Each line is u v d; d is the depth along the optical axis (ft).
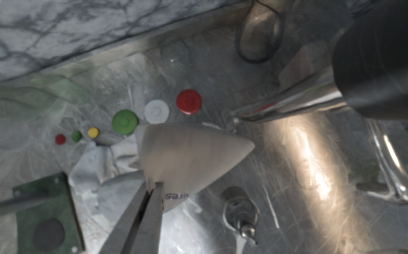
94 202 1.810
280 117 0.504
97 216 1.853
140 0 1.522
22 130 2.000
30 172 1.947
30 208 1.868
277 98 0.458
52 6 1.317
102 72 2.031
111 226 1.817
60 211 1.853
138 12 1.636
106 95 2.002
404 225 1.758
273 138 1.856
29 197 1.697
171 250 1.814
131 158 1.834
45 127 1.993
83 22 1.537
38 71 1.855
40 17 1.368
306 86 0.322
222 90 1.961
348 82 0.189
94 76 2.030
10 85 1.850
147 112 1.933
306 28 1.997
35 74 1.852
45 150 1.966
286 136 1.854
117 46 1.845
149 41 1.903
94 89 2.015
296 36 1.991
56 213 1.853
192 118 1.942
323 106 0.309
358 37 0.170
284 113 0.446
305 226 1.789
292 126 1.862
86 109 1.995
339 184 1.786
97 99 2.002
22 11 1.308
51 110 2.010
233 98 1.917
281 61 1.969
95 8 1.449
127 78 2.013
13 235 1.886
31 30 1.447
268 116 0.557
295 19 2.012
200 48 2.018
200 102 1.921
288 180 1.810
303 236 1.779
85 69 2.005
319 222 1.787
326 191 1.784
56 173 1.901
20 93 2.003
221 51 2.005
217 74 1.981
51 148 1.966
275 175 1.819
